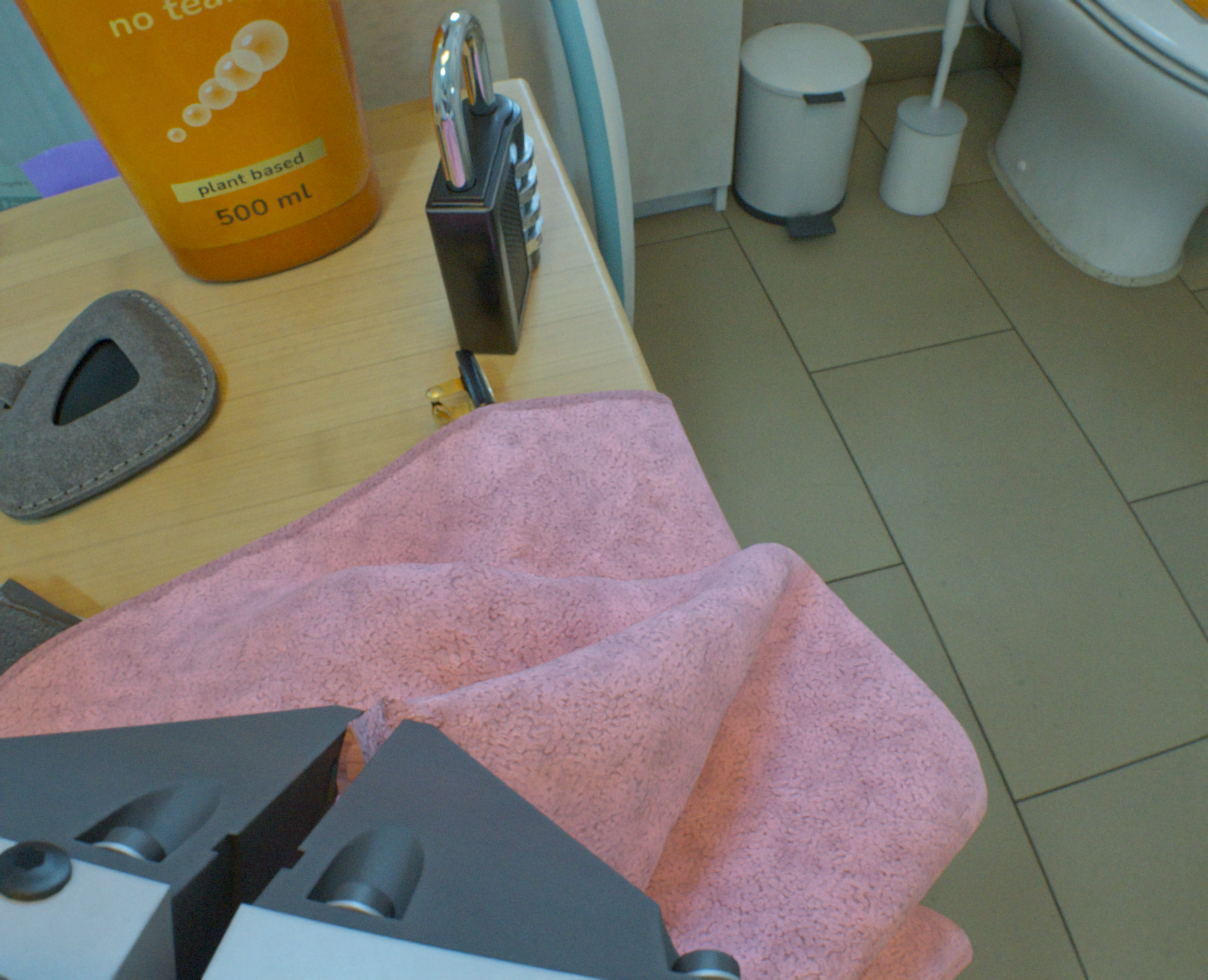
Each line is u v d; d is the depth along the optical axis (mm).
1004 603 1045
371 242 286
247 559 225
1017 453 1144
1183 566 1041
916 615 1049
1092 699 975
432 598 179
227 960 61
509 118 228
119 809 81
